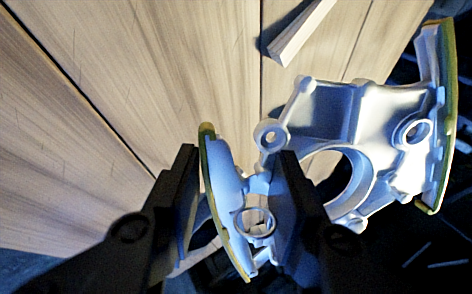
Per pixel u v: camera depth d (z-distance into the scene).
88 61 0.162
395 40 0.393
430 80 0.092
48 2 0.130
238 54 0.231
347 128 0.100
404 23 0.368
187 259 0.657
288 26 0.238
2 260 1.320
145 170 0.281
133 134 0.230
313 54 0.297
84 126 0.195
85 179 0.238
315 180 0.818
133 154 0.254
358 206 0.130
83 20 0.144
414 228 6.533
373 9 0.298
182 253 0.072
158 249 0.056
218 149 0.090
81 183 0.239
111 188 0.269
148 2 0.156
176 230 0.065
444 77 0.089
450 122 0.098
